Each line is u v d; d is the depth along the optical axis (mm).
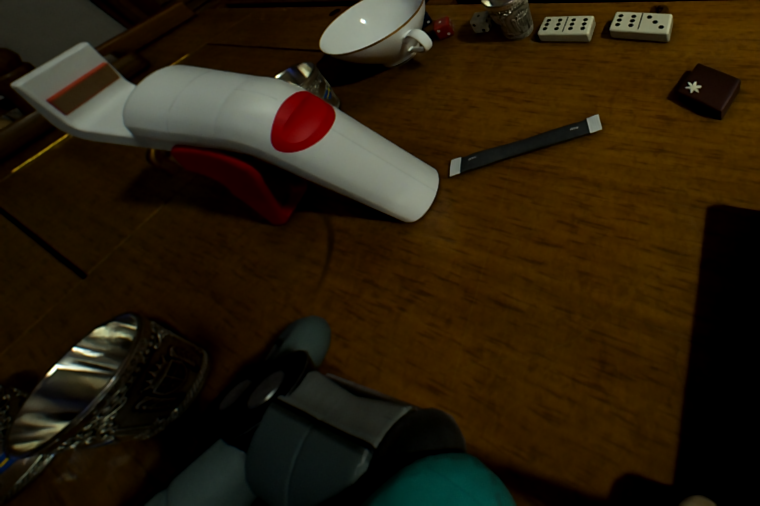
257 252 231
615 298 165
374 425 58
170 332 177
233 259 232
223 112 164
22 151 415
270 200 212
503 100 283
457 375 157
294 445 59
